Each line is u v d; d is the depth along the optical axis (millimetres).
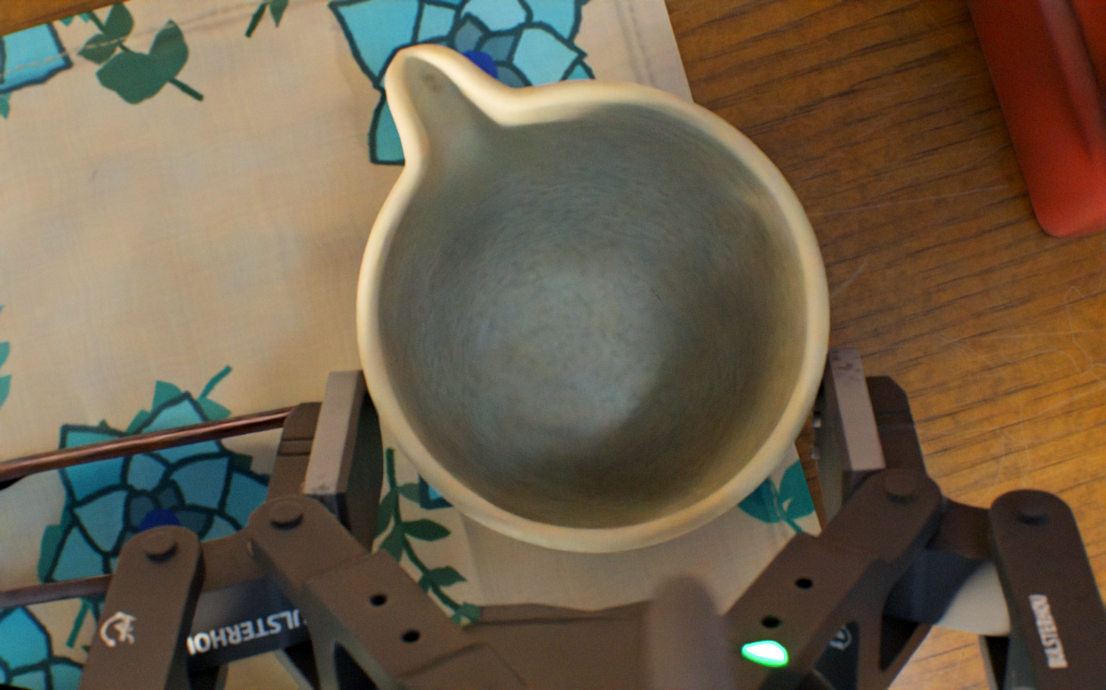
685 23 373
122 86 368
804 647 223
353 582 240
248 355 362
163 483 359
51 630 354
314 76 369
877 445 269
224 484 359
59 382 360
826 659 246
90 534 356
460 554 359
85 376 360
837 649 243
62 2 370
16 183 365
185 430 344
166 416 360
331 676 247
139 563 254
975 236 370
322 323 363
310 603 243
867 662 246
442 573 358
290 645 265
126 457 359
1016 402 366
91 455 343
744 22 374
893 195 370
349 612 234
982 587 254
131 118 367
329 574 242
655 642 89
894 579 246
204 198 365
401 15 371
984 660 259
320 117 368
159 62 368
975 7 366
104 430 359
